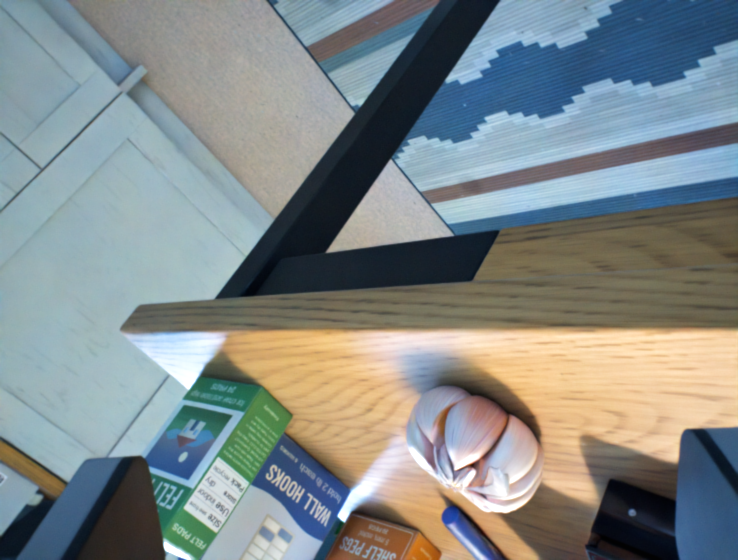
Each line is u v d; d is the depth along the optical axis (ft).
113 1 5.088
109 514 0.301
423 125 4.457
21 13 4.957
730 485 0.280
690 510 0.325
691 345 0.705
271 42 4.596
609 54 3.466
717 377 0.724
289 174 5.655
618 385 0.822
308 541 1.660
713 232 0.923
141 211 5.404
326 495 1.700
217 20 4.694
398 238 5.585
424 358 1.013
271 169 5.729
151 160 5.449
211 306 1.440
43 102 5.029
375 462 1.491
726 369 0.707
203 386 1.594
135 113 5.395
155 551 0.348
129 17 5.136
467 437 0.956
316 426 1.504
